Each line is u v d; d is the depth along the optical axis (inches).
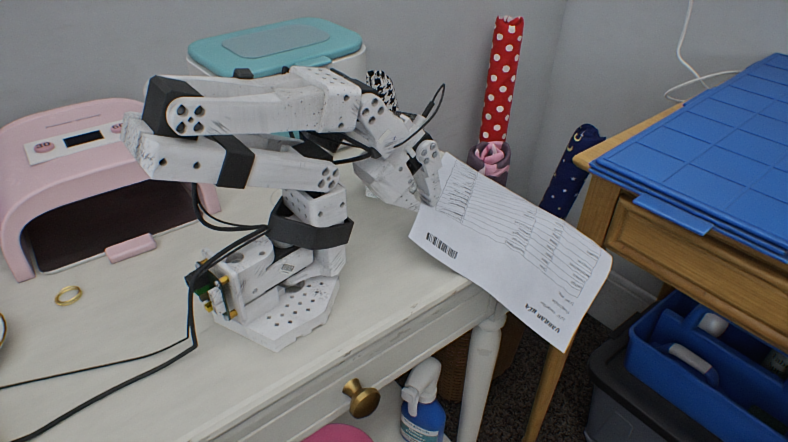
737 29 37.29
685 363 38.48
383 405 35.53
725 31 37.93
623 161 24.49
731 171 23.79
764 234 20.25
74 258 19.71
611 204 27.12
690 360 36.71
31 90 24.85
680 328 38.88
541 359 53.25
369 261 19.98
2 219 17.55
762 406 36.00
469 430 31.51
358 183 24.27
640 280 51.91
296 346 16.72
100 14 25.07
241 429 16.26
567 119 51.63
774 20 35.37
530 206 22.46
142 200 22.75
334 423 32.03
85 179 18.33
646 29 42.33
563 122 52.14
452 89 43.29
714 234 22.69
